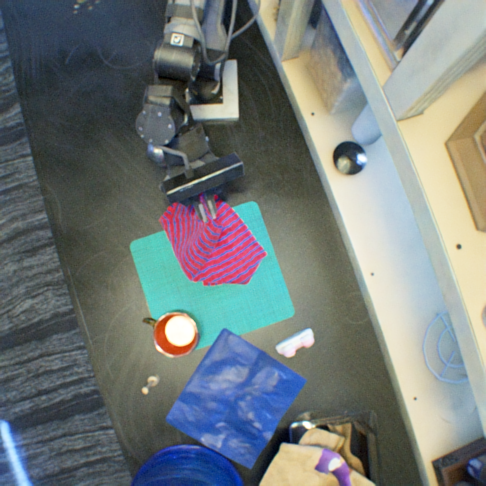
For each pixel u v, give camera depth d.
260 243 0.908
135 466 0.858
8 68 1.815
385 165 0.880
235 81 0.931
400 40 0.476
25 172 1.762
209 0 0.712
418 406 0.827
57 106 0.941
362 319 0.895
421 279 0.855
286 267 0.906
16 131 1.782
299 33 0.808
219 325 0.889
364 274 0.855
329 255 0.909
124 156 0.929
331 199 0.899
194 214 0.854
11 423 1.649
